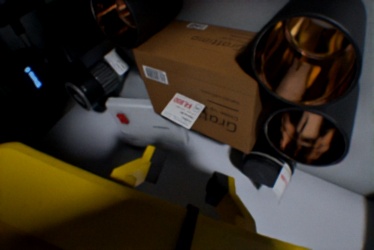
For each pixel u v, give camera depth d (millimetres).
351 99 205
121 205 95
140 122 431
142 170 133
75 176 98
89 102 452
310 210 351
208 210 392
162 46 278
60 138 600
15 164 91
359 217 323
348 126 188
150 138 465
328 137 247
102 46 516
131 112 414
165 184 443
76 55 361
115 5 302
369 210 325
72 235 77
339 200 348
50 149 582
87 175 102
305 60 230
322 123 269
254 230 119
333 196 355
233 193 139
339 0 153
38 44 903
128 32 313
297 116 280
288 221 350
